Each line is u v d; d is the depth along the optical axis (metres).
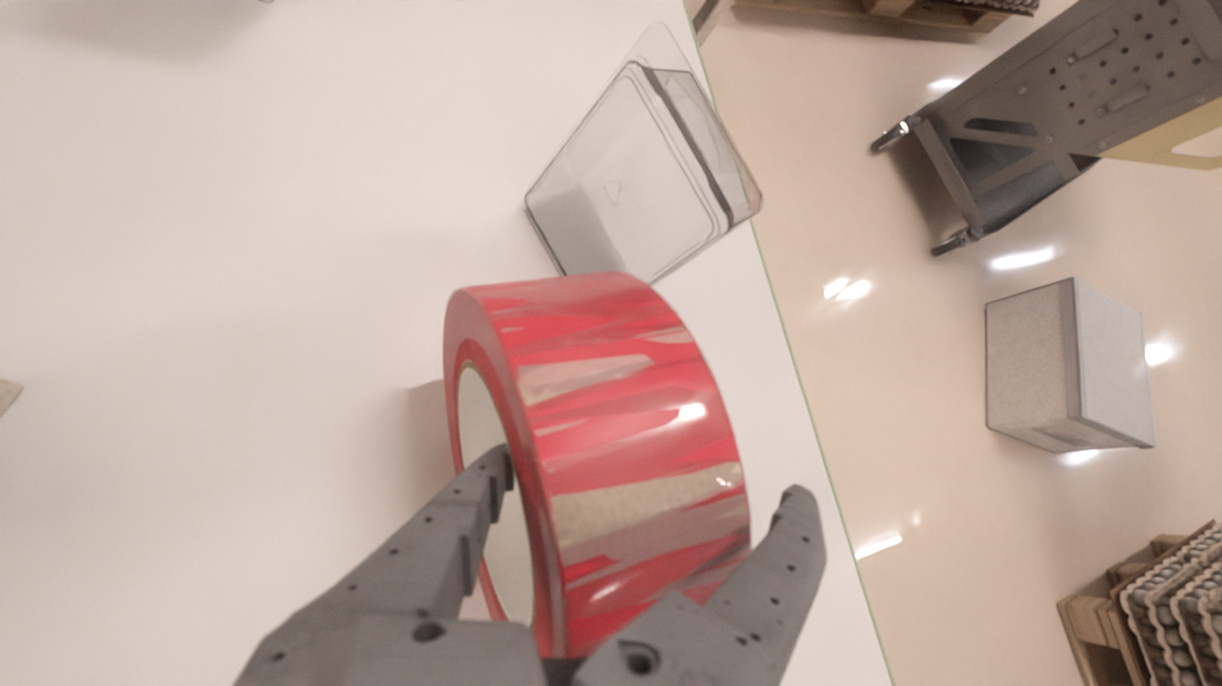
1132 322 1.588
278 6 0.243
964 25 2.037
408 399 0.226
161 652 0.180
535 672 0.072
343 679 0.070
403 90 0.256
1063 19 1.284
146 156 0.210
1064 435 1.697
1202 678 1.303
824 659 0.273
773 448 0.289
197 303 0.206
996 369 1.643
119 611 0.178
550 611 0.127
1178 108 1.199
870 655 0.283
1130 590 1.425
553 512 0.116
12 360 0.182
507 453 0.140
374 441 0.218
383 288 0.233
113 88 0.211
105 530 0.182
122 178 0.206
